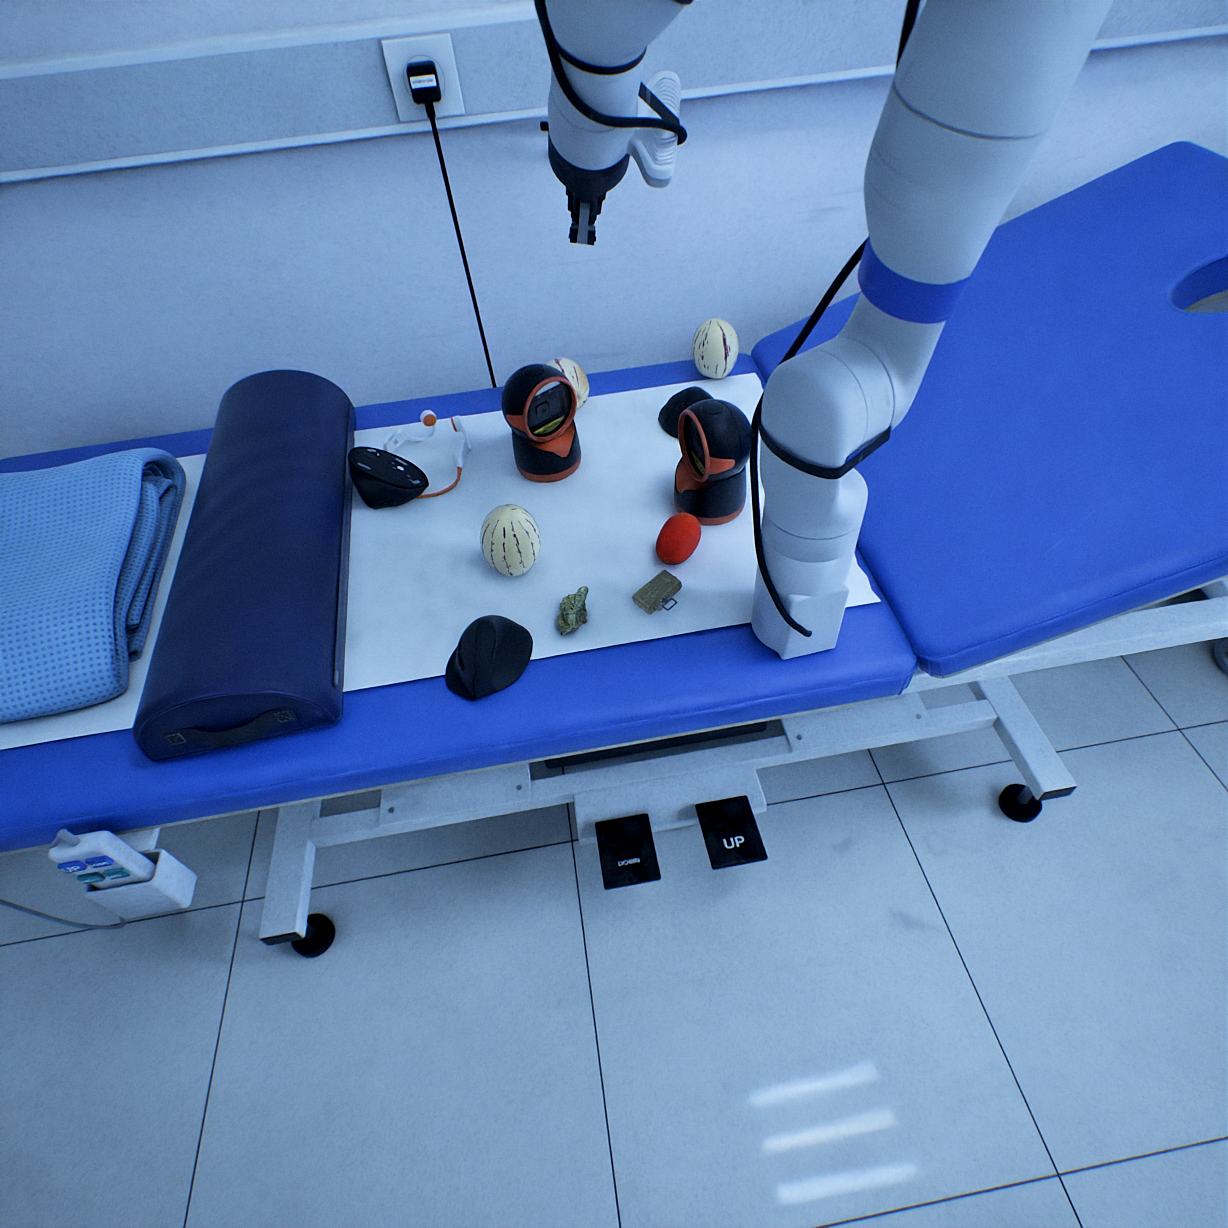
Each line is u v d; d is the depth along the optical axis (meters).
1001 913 1.220
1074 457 0.833
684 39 0.930
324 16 0.892
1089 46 0.370
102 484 0.903
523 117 0.966
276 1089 1.117
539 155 1.041
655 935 1.231
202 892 1.328
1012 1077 1.069
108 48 0.874
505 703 0.774
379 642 0.836
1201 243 0.937
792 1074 1.088
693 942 1.220
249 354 1.184
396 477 0.961
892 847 1.305
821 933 1.217
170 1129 1.091
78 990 1.230
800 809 1.363
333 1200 1.024
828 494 0.606
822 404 0.552
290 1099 1.107
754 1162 1.023
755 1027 1.132
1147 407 0.832
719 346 1.087
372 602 0.880
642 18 0.449
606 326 1.248
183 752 0.740
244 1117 1.095
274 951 1.252
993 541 0.811
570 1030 1.145
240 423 0.987
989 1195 0.984
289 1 0.877
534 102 0.954
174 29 0.879
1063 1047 1.090
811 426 0.567
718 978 1.181
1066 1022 1.111
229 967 1.239
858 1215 0.979
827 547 0.665
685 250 1.174
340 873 1.336
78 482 0.904
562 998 1.176
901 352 0.557
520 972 1.205
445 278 1.146
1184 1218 0.957
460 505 0.985
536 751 0.779
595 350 1.278
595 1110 1.074
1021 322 0.986
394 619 0.859
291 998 1.201
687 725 0.789
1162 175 1.036
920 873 1.272
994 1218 0.968
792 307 1.278
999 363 0.960
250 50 0.870
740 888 1.274
